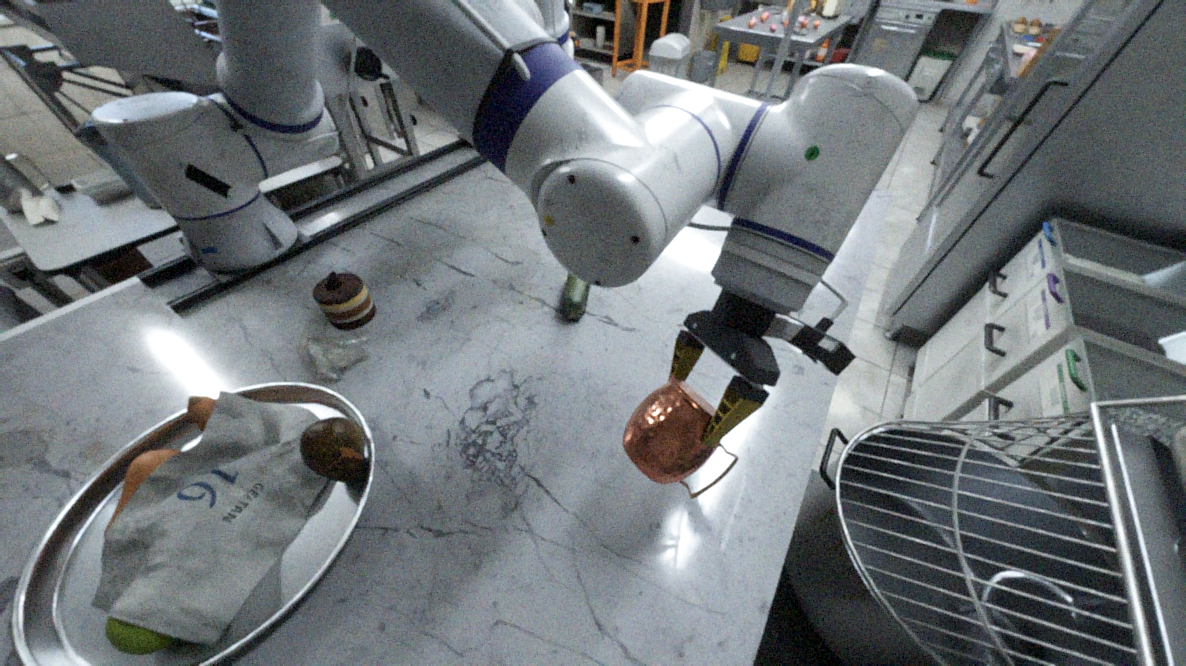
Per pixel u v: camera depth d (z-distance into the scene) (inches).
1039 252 50.38
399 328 29.93
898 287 74.62
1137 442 23.62
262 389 24.61
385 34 10.68
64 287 80.47
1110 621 17.96
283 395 25.09
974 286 64.08
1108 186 49.47
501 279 34.23
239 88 26.81
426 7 10.02
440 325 30.30
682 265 36.52
